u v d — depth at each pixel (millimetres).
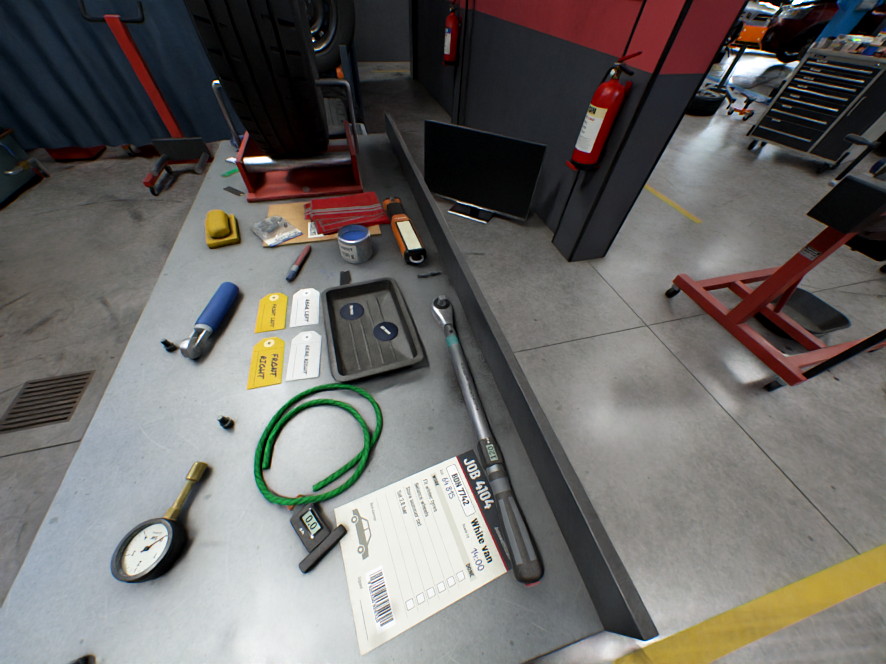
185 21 2408
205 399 500
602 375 1613
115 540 378
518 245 2345
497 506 398
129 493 411
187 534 385
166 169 2805
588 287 2062
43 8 2214
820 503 1258
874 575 1113
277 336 589
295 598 350
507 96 2779
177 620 336
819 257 1329
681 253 2360
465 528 399
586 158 1713
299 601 349
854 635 1009
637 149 1678
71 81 2495
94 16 2283
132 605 342
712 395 1562
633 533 1162
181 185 2727
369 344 581
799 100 3338
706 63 1434
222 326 599
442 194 2628
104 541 377
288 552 377
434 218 756
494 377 541
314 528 379
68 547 373
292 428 475
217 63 595
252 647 325
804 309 1952
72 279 1915
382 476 436
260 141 774
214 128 2963
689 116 4702
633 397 1536
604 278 2130
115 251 2106
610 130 1692
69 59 2439
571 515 367
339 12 1851
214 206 879
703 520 1200
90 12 2264
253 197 896
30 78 2431
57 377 1484
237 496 413
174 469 432
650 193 2993
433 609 348
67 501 403
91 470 427
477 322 578
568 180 2197
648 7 1390
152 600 345
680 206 2845
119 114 2696
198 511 401
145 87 2375
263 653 322
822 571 1113
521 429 466
